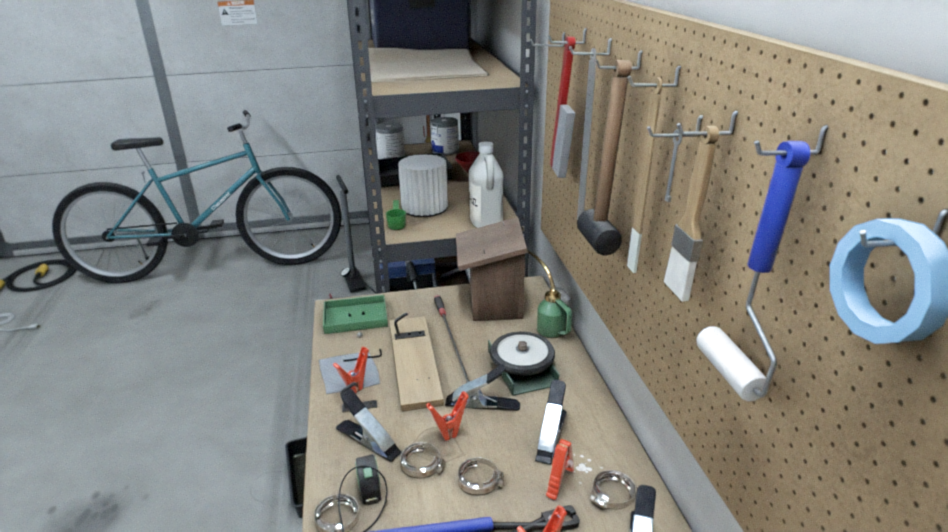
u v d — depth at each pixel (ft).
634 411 4.013
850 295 1.775
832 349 2.060
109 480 7.487
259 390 8.959
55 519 6.976
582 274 4.491
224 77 11.937
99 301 11.169
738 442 2.684
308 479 3.712
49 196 12.325
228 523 6.934
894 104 1.715
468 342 4.926
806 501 2.266
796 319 2.227
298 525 6.908
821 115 1.999
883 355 1.846
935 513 1.710
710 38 2.577
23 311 10.895
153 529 6.863
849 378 1.995
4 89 11.265
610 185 3.499
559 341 4.922
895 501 1.850
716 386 2.820
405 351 4.729
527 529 3.344
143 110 11.925
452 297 5.526
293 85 12.260
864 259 1.777
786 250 2.244
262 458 7.798
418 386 4.366
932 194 1.626
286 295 11.284
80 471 7.614
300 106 12.478
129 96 11.757
